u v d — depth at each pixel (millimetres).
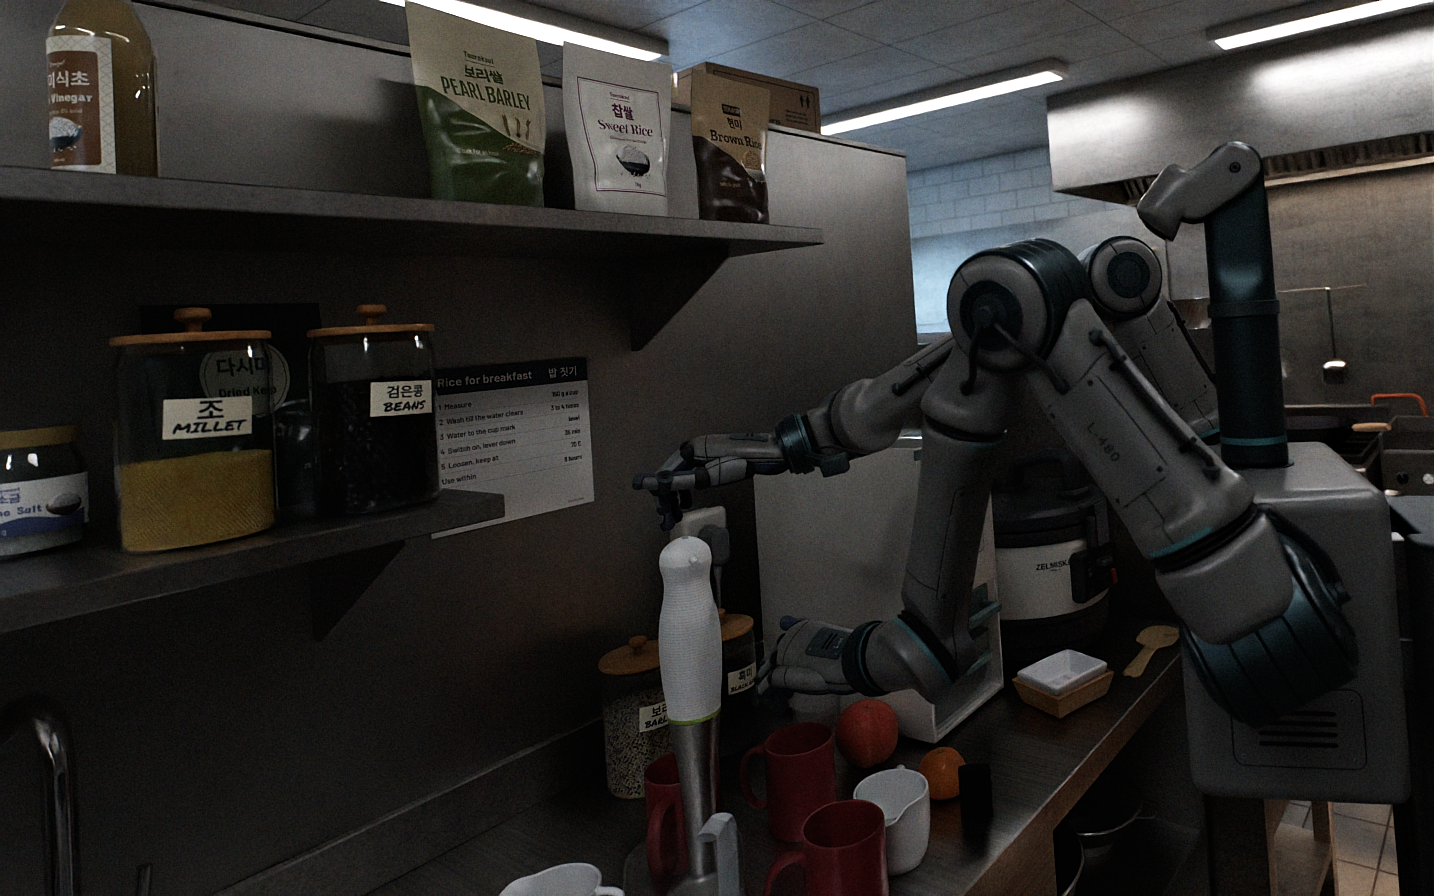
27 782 722
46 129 763
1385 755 641
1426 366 3419
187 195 630
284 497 818
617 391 1225
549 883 812
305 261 920
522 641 1083
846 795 1041
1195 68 3050
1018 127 3893
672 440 1297
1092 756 1104
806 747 1031
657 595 1254
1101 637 1488
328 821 898
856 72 2880
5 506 648
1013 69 2947
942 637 722
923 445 685
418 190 1022
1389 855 2138
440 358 1028
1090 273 953
